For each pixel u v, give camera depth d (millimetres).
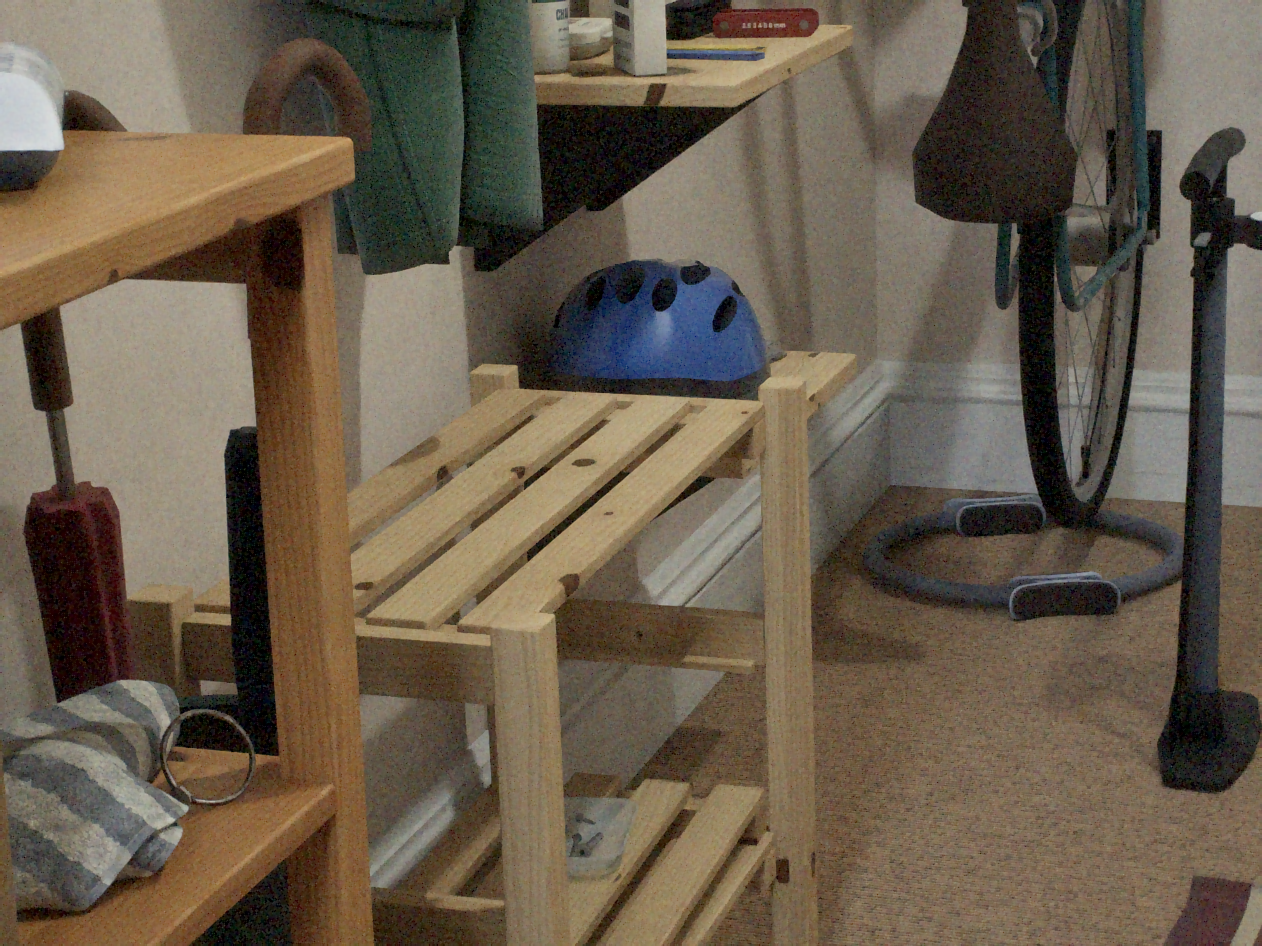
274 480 1442
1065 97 3061
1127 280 3638
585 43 2439
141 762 1438
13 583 1754
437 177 2013
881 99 3751
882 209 3790
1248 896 2540
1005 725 2977
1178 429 3719
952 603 3369
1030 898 2560
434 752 2419
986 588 3323
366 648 1784
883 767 2874
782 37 2556
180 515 1957
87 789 1352
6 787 1354
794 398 2266
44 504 1574
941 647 3219
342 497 1462
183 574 1966
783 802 2367
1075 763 2869
